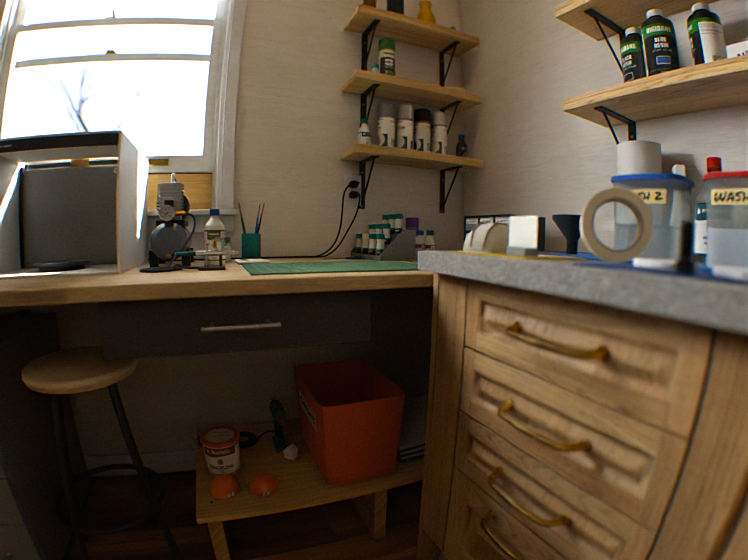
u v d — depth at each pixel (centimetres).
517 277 52.4
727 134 62.5
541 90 115.1
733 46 47.2
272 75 124.3
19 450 64.3
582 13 78.0
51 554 65.0
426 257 75.2
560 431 49.8
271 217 132.2
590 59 94.7
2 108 89.0
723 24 55.9
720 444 28.4
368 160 137.4
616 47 85.6
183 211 94.3
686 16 63.9
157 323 66.5
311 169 135.3
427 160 136.6
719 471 28.0
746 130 57.9
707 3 57.4
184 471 128.8
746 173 39.2
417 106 148.2
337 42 131.4
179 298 67.6
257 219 124.9
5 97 88.7
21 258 87.0
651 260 40.0
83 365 72.2
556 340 50.9
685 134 72.6
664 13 67.6
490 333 64.9
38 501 67.1
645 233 48.6
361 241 139.8
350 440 95.3
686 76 55.1
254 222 130.1
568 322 48.8
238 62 117.4
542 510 52.7
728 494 26.5
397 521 109.9
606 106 78.4
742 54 45.9
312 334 79.1
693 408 31.7
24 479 63.3
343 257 138.3
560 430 49.8
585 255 73.2
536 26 111.6
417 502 119.6
